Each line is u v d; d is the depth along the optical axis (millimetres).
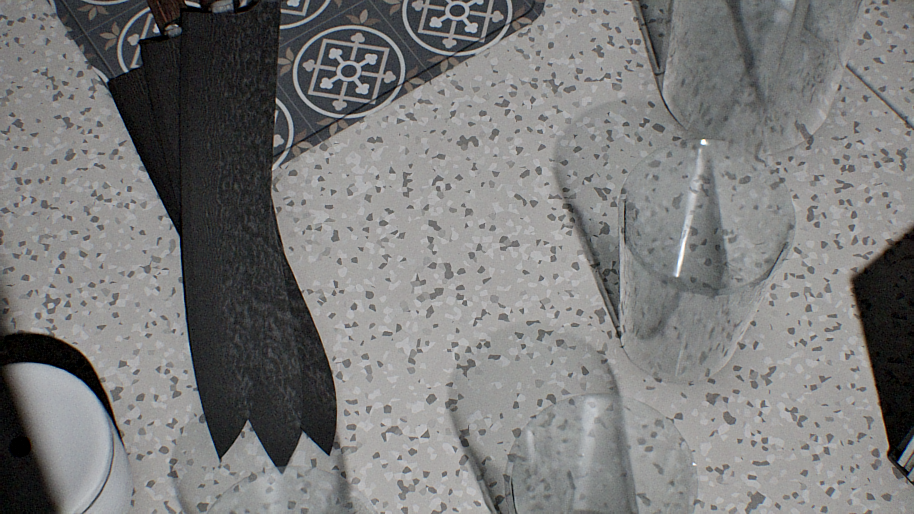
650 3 905
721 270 831
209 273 812
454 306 822
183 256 814
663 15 901
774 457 785
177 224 840
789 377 804
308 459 786
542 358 809
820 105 875
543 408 798
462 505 775
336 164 859
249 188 833
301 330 811
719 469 783
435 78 883
